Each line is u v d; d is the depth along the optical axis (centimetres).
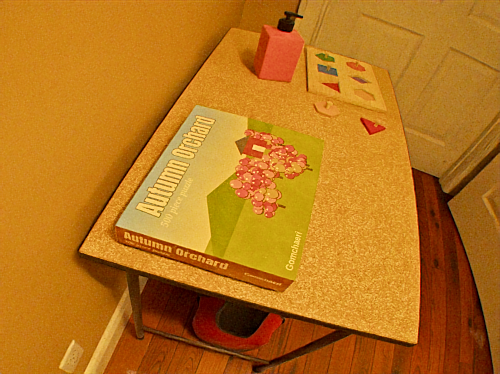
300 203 46.1
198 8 62.2
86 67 34.5
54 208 41.3
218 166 49.1
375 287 45.3
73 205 46.3
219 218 44.0
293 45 63.7
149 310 115.9
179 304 117.5
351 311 43.3
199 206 44.9
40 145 33.0
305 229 43.7
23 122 28.8
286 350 109.6
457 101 118.6
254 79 73.0
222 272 44.1
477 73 102.5
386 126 67.2
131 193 52.5
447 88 115.9
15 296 39.0
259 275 41.4
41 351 52.5
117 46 38.8
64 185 41.6
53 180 38.5
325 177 56.6
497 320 106.6
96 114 42.0
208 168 48.7
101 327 87.8
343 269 46.8
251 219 44.2
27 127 29.7
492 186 117.3
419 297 44.6
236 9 101.3
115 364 105.2
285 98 69.3
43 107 30.7
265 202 45.8
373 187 56.1
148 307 116.5
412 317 42.8
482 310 118.1
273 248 41.9
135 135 59.5
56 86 31.0
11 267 36.2
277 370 105.7
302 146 52.7
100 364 94.3
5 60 22.8
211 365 106.3
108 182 55.9
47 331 52.5
